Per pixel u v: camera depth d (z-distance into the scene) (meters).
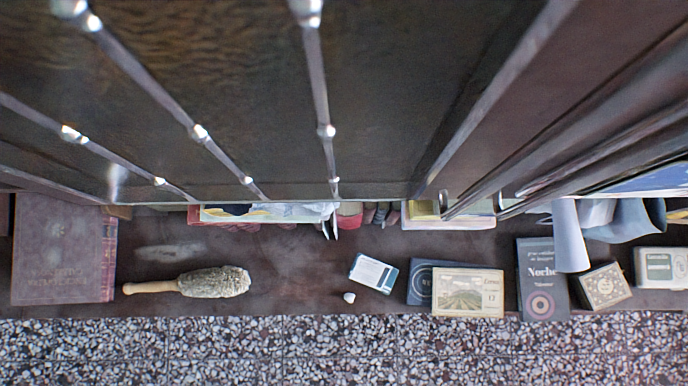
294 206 0.899
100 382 2.030
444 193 0.615
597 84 0.291
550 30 0.209
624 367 2.023
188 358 2.039
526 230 1.378
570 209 1.124
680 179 0.526
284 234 1.381
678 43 0.168
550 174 0.517
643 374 2.019
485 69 0.281
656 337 2.038
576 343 2.037
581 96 0.309
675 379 2.016
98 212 1.308
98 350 2.046
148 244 1.380
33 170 0.477
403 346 2.040
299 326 2.053
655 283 1.315
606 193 0.604
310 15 0.201
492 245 1.373
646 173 0.498
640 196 0.633
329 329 2.051
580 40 0.237
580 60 0.259
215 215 0.978
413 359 2.033
